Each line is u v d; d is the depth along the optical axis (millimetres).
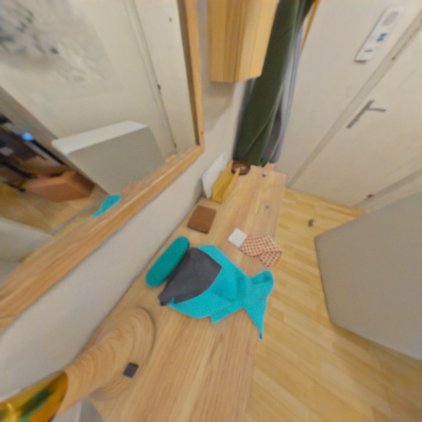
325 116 1113
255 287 272
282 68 416
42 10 87
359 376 752
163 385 209
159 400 200
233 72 258
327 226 1429
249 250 351
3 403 101
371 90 907
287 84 625
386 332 617
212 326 255
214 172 470
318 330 878
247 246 359
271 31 384
